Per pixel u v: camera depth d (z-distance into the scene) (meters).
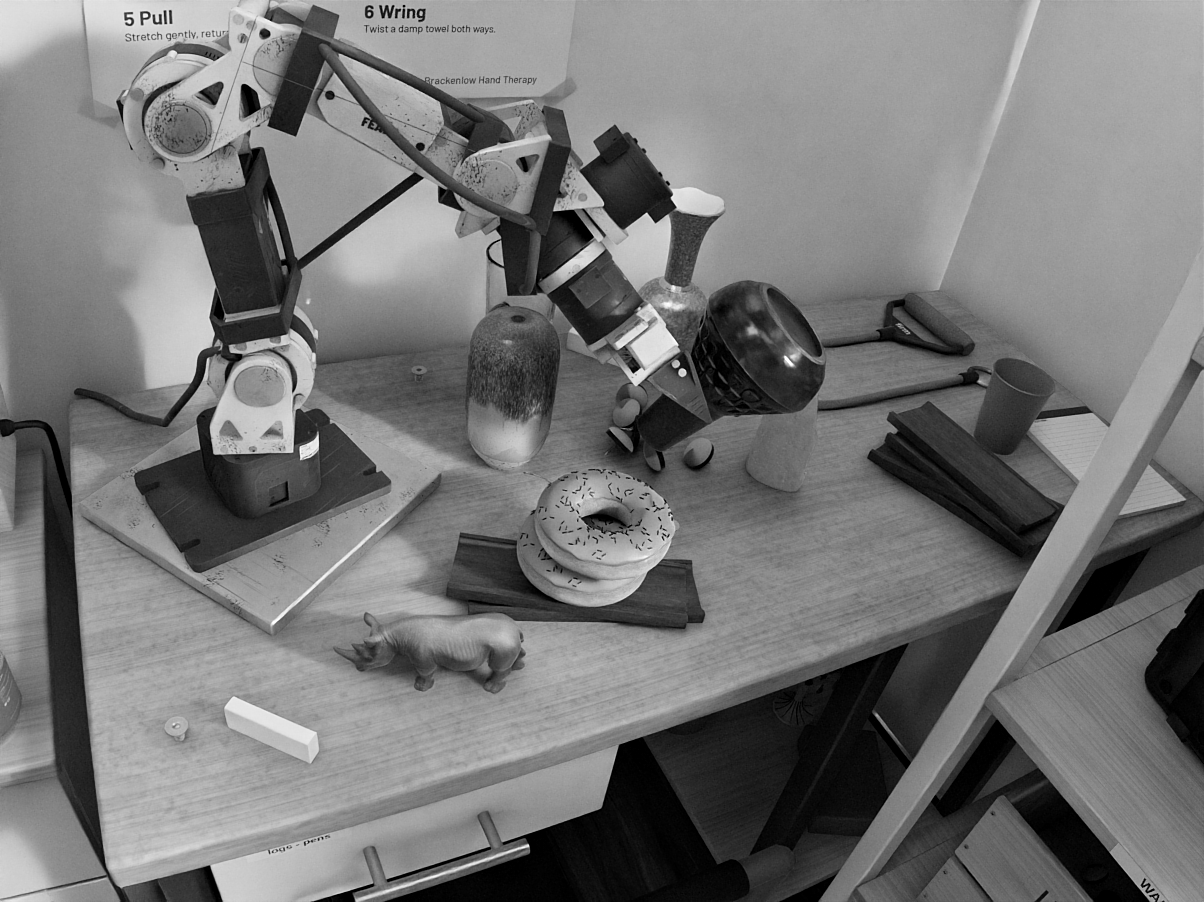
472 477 0.847
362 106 0.533
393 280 0.949
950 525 0.896
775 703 1.542
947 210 1.256
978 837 0.879
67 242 0.771
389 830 0.641
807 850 1.333
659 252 1.081
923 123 1.137
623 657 0.709
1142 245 1.039
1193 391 1.010
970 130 1.181
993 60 1.122
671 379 0.665
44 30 0.659
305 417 0.749
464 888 1.355
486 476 0.851
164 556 0.694
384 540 0.768
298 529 0.737
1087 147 1.080
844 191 1.150
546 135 0.606
